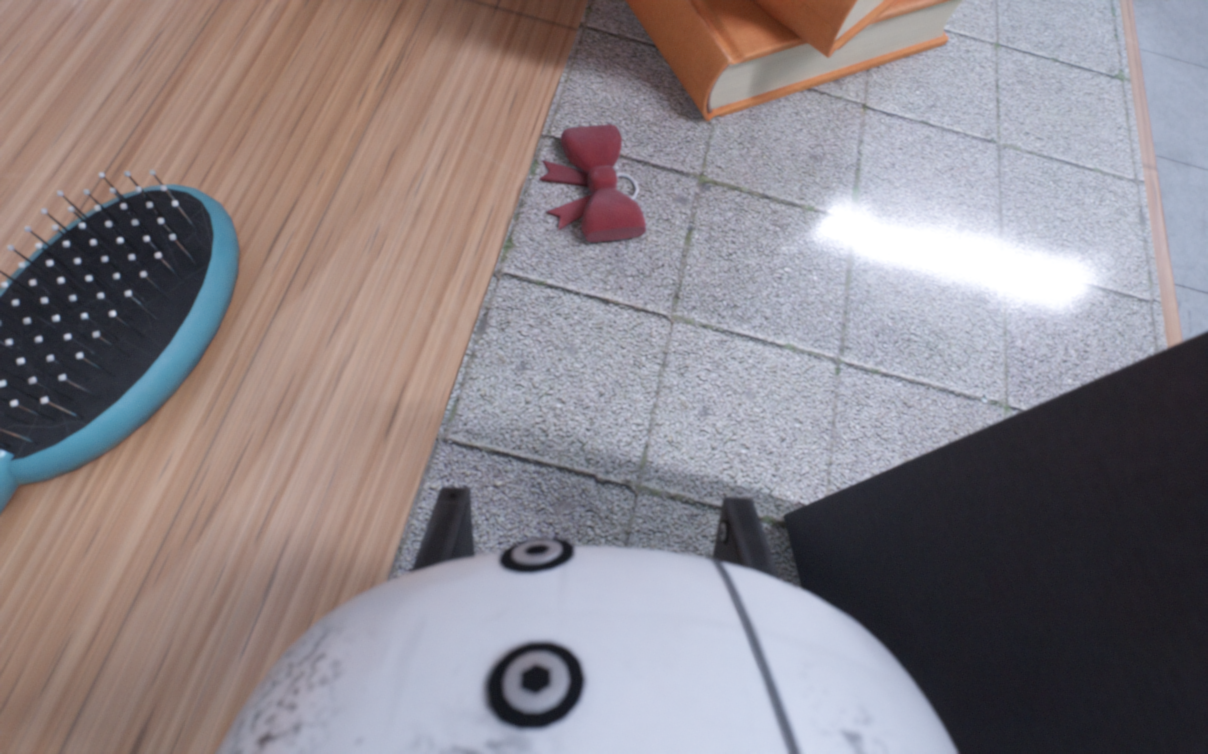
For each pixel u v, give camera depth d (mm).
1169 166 1611
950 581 134
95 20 255
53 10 254
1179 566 87
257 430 204
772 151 272
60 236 203
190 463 197
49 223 221
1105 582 98
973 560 126
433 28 276
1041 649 112
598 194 241
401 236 236
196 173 235
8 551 182
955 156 285
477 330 225
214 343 212
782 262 252
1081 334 257
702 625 52
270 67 257
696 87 261
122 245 205
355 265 229
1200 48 1806
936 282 258
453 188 247
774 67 267
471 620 52
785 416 227
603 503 208
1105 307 264
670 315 237
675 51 264
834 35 237
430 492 202
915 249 263
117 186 229
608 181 242
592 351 227
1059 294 263
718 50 247
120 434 189
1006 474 116
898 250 261
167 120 242
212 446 200
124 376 189
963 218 272
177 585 185
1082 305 263
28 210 221
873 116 288
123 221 208
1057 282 266
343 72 261
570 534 203
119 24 255
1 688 170
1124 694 97
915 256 261
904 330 247
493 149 256
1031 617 113
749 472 218
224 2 266
